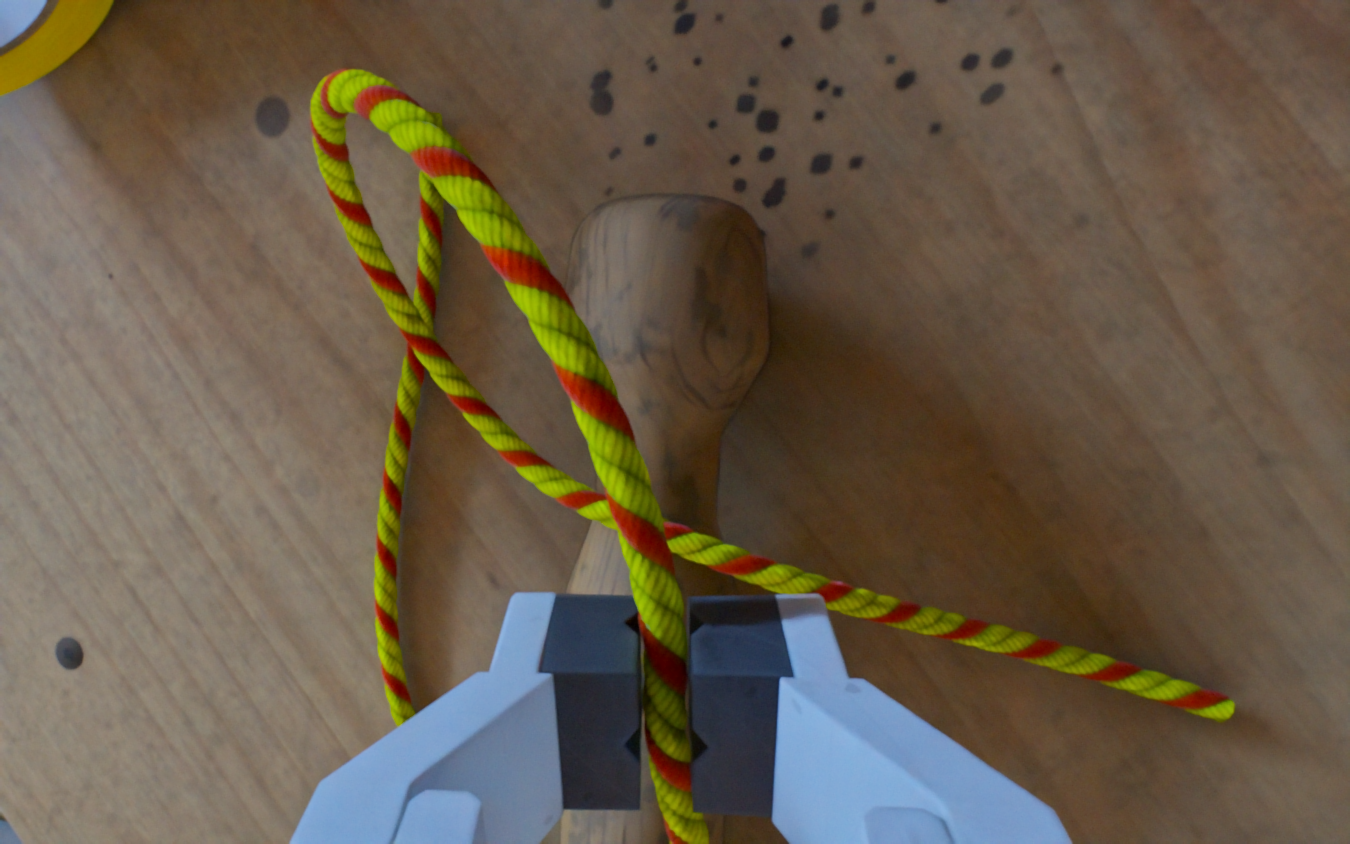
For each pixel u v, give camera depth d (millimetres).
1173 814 157
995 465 159
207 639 207
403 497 190
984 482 160
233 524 202
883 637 167
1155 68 147
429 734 75
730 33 164
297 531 198
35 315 211
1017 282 155
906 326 161
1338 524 146
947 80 155
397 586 193
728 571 141
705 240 135
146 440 206
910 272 160
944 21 154
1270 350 146
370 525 193
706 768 86
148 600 210
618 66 170
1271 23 142
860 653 168
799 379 166
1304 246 144
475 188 87
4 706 225
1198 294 148
